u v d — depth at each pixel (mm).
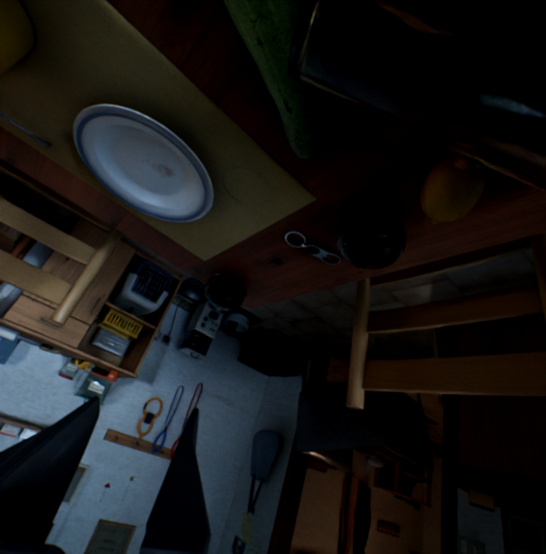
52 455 149
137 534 2306
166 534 109
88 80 343
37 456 140
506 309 515
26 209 2068
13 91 386
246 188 410
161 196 465
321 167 354
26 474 136
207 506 2639
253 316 2772
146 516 2363
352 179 356
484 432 1325
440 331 1716
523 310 495
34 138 431
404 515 4522
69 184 521
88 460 2227
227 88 309
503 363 492
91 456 2242
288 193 397
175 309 2851
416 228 388
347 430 2173
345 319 2340
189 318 2912
